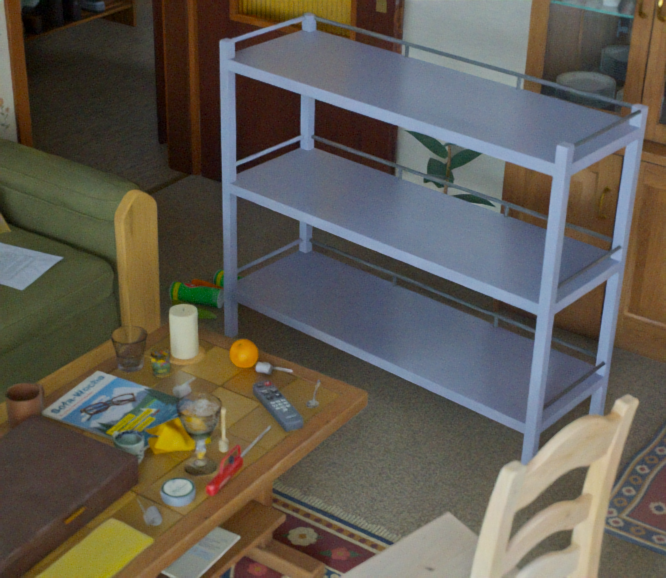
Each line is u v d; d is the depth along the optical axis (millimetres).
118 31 7288
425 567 2763
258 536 3252
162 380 3245
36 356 3866
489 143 3468
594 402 4019
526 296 3584
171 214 5286
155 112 6248
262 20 5097
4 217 4297
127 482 2841
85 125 6085
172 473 2916
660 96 4064
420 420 4057
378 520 3631
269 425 3084
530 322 4597
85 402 3140
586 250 3833
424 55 4945
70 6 6961
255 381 3247
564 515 2421
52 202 4115
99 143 5904
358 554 3495
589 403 4161
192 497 2828
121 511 2797
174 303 4605
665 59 4008
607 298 3853
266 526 3286
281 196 4111
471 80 3883
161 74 5730
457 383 3907
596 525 2504
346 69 3943
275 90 5194
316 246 5069
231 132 4119
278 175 4251
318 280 4446
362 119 5025
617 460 2442
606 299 3856
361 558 3481
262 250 5029
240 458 2923
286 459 2982
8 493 2728
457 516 3654
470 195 4794
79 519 2727
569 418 4086
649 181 4103
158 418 3088
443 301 4713
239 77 5265
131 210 3982
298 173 4268
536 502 3717
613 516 3655
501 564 2302
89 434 3038
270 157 5341
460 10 4785
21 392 3043
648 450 3931
